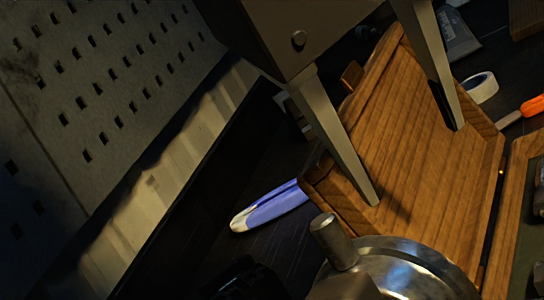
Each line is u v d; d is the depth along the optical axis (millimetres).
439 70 422
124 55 908
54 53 801
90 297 809
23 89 740
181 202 893
